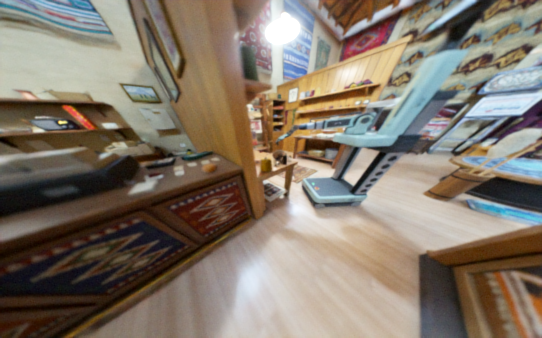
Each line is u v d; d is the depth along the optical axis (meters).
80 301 0.488
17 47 0.990
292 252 0.835
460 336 0.454
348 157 1.169
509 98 1.962
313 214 1.160
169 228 0.583
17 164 0.361
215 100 0.495
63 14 1.018
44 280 0.387
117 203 0.387
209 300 0.627
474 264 0.570
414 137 0.675
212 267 0.771
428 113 0.608
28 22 0.971
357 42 3.127
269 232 0.995
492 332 0.418
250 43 1.968
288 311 0.577
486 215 1.049
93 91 1.313
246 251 0.857
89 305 0.529
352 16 2.835
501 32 1.931
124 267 0.545
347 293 0.626
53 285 0.409
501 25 1.908
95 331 0.549
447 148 2.894
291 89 2.513
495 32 1.960
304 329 0.525
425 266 0.684
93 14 1.092
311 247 0.861
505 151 0.944
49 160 0.375
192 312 0.590
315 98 2.247
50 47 1.068
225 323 0.552
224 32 0.331
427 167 2.046
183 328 0.544
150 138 1.817
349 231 0.967
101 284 0.517
